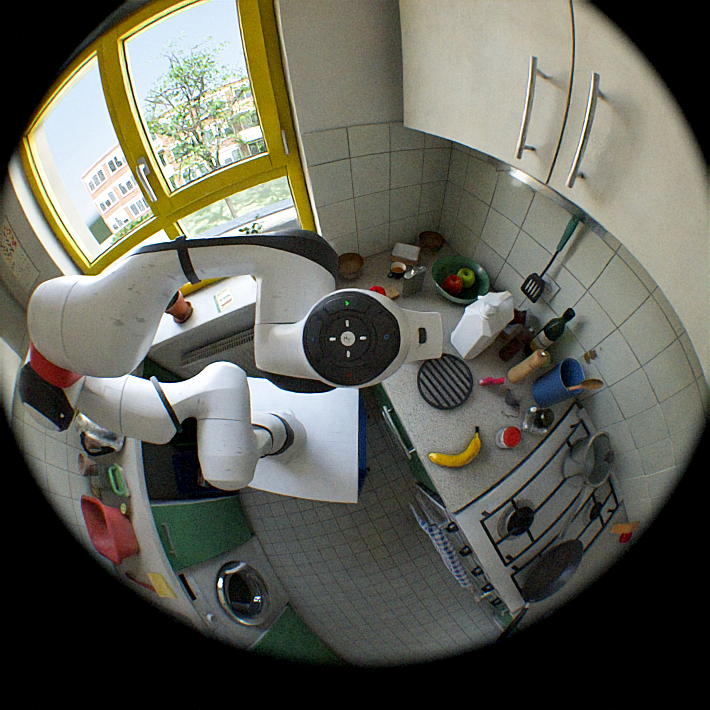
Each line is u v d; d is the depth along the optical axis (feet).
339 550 2.360
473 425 1.640
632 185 0.304
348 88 1.464
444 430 1.659
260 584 1.193
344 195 2.331
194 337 2.868
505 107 0.718
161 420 0.673
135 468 1.180
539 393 1.576
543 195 1.456
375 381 0.481
